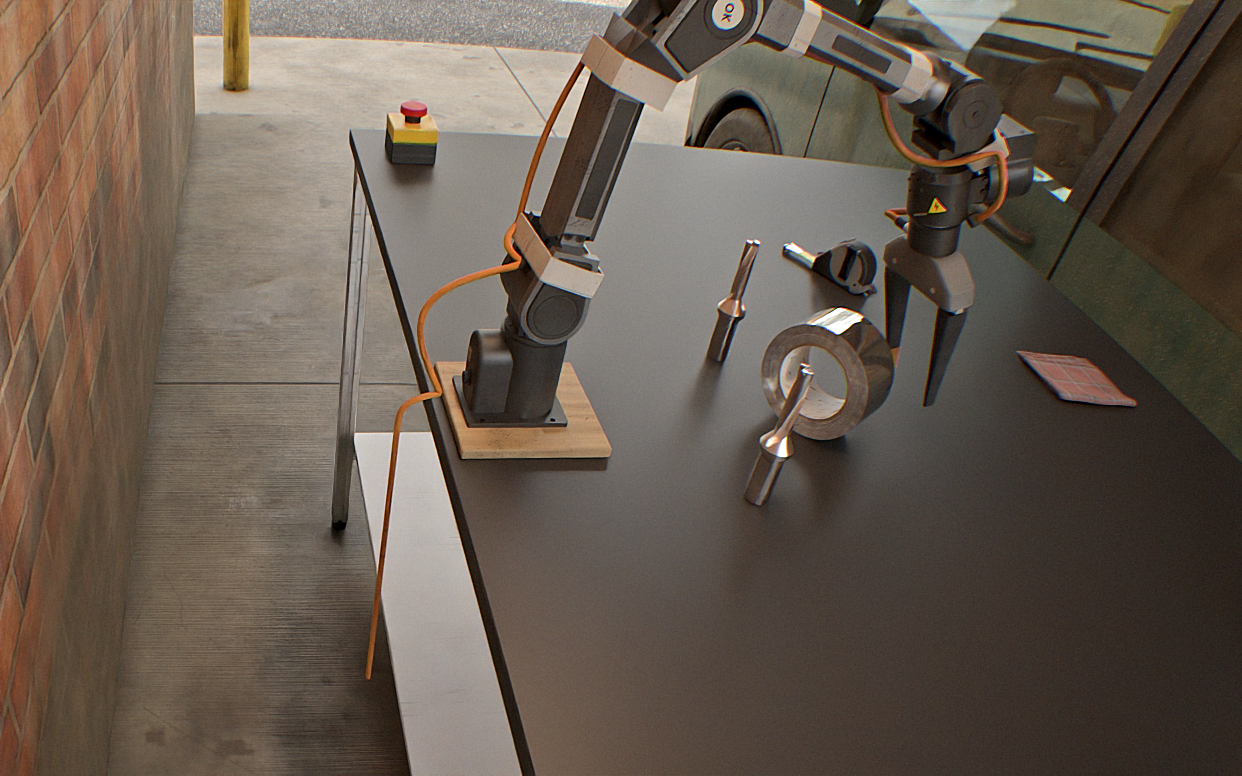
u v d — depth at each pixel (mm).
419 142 1388
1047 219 1467
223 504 2085
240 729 1667
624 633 750
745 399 1001
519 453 897
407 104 1383
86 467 1423
